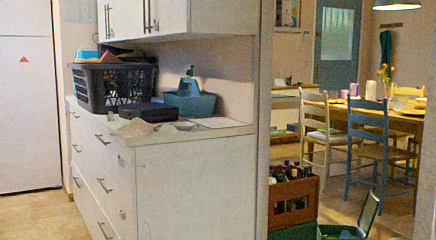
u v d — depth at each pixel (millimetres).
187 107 2070
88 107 2228
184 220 1756
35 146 3444
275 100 2026
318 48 5632
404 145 5048
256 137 1910
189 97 2055
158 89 3045
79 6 3090
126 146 1576
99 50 3138
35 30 3309
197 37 2084
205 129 1761
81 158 2773
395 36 5706
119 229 1871
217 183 1810
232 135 1807
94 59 2887
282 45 5324
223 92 2124
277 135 5119
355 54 5997
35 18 3296
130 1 2303
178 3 1679
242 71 1936
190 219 1770
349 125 3232
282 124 5529
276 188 2109
